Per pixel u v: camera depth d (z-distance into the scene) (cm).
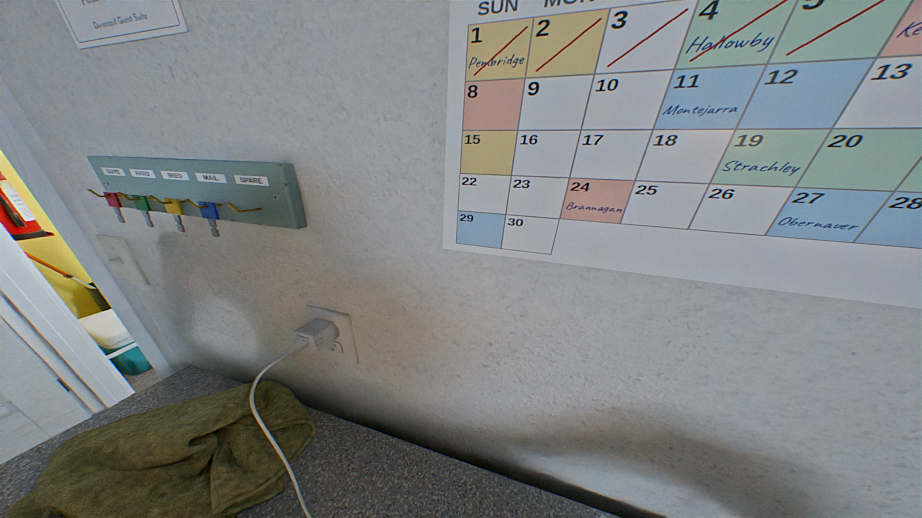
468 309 29.3
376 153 24.6
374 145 24.4
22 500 31.6
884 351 19.2
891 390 20.1
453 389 36.1
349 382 43.6
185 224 38.6
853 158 14.8
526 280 25.6
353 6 20.0
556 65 17.1
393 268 30.1
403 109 22.2
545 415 32.8
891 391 20.2
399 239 28.1
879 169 14.7
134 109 31.7
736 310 21.0
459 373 34.3
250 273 38.9
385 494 35.0
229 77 25.9
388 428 46.2
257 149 28.7
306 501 34.0
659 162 17.6
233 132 28.7
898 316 18.1
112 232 46.1
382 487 35.7
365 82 22.2
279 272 36.7
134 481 32.8
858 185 15.2
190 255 41.7
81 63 31.1
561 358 28.3
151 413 40.9
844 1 12.8
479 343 31.0
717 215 17.8
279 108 25.7
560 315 26.1
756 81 14.7
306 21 21.5
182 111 29.6
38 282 104.3
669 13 14.6
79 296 170.3
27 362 103.4
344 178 26.9
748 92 15.0
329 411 50.3
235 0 22.5
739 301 20.7
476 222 23.3
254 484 34.1
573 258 22.0
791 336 20.6
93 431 37.6
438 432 41.9
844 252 16.6
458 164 21.7
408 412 42.0
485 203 22.4
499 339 29.8
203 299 46.5
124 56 28.7
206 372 53.8
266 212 30.2
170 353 61.1
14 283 99.1
